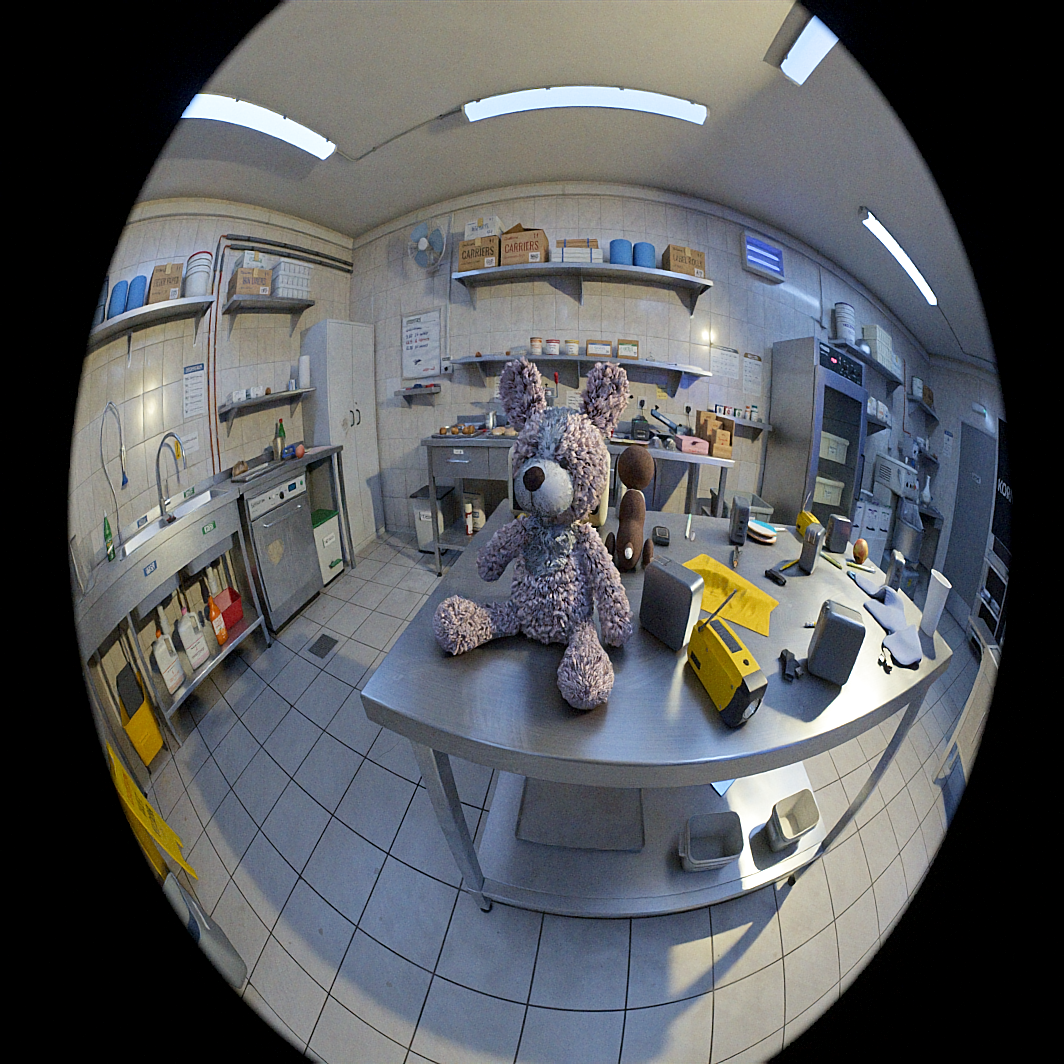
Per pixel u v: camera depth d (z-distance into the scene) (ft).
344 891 1.778
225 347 3.985
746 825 1.974
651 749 0.885
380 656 5.318
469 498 8.173
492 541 1.537
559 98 3.395
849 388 4.430
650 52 2.044
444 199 7.149
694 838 2.055
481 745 0.934
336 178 4.469
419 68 2.352
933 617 0.661
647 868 1.922
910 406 4.923
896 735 0.838
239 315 4.191
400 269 8.035
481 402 8.798
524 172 6.246
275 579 5.003
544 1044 0.764
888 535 5.711
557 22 1.768
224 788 1.838
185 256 1.719
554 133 4.687
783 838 1.486
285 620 5.310
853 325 4.894
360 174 4.772
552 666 1.250
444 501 8.806
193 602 3.501
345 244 7.441
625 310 7.430
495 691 1.125
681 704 1.032
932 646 0.602
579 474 1.134
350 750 3.487
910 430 5.264
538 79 3.093
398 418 9.381
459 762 3.725
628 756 0.874
